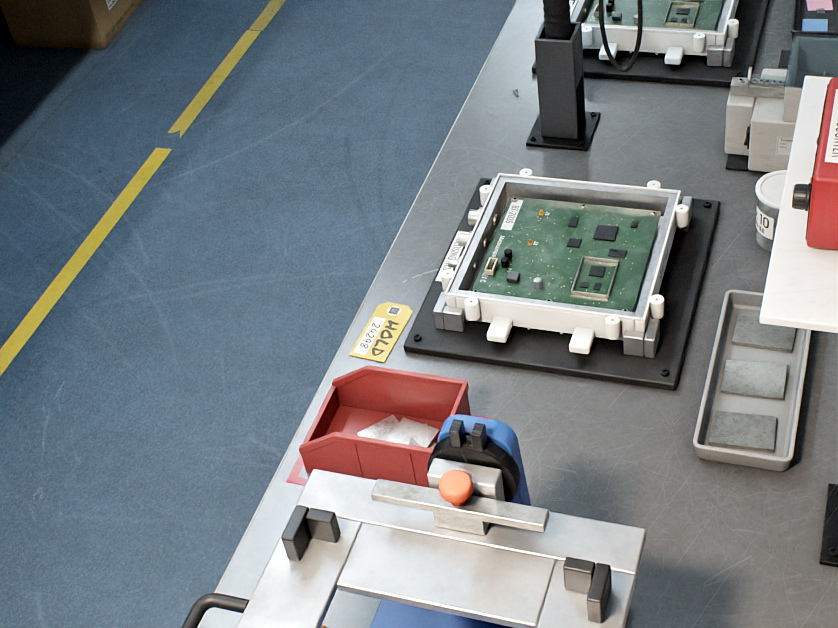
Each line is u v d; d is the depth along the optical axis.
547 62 1.715
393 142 3.338
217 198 3.252
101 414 2.720
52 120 3.636
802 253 1.185
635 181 1.710
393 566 1.028
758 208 1.549
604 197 1.618
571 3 2.057
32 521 2.520
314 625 0.996
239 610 1.019
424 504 1.032
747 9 1.976
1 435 2.711
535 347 1.482
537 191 1.647
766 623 1.188
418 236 1.681
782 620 1.188
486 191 1.637
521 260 1.558
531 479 1.352
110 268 3.092
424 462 1.316
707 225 1.605
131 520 2.489
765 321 1.133
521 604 0.986
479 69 3.550
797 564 1.232
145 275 3.055
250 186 3.273
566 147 1.780
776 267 1.175
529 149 1.795
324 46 3.752
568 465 1.360
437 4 3.853
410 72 3.584
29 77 3.837
